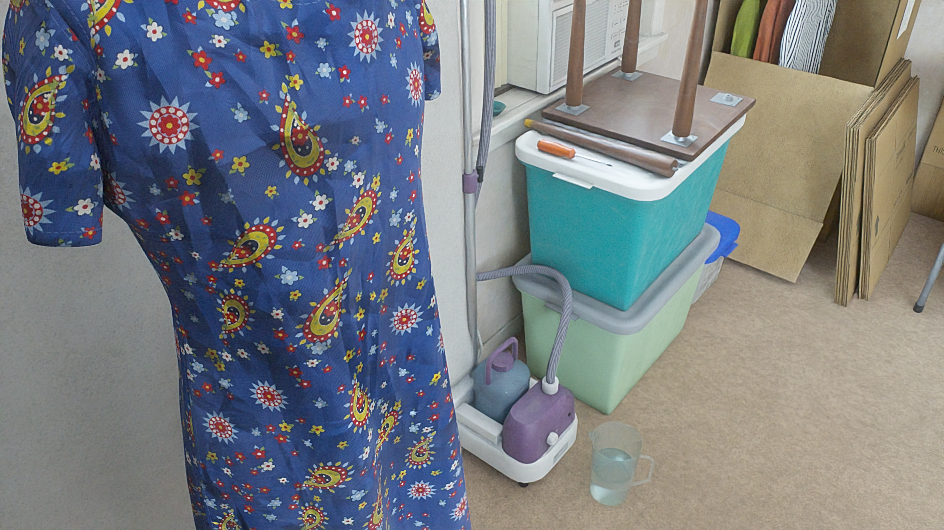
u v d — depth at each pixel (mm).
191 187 519
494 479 1834
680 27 2462
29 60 454
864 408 1999
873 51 2732
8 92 510
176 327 677
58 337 921
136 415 1070
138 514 1138
